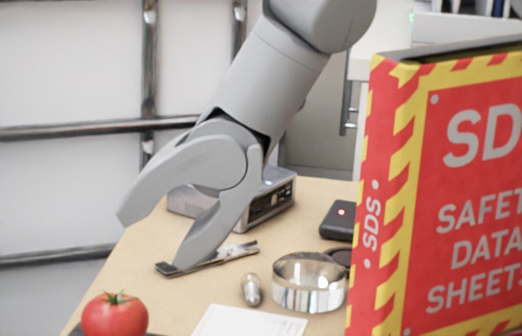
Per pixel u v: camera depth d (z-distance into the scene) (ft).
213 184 2.921
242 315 3.867
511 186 3.632
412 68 3.212
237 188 2.919
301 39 2.903
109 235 5.909
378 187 3.400
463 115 3.393
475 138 3.458
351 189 5.019
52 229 5.777
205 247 2.980
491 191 3.584
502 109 3.483
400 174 3.326
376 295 3.493
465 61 3.323
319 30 2.805
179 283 4.073
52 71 5.474
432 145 3.361
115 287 4.016
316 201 4.866
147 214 2.975
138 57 5.612
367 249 3.494
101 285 4.024
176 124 5.689
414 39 5.241
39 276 5.846
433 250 3.522
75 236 5.839
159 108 5.753
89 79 5.559
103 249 5.805
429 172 3.393
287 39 2.841
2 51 5.348
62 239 5.818
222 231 2.954
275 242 4.449
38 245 5.780
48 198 5.707
